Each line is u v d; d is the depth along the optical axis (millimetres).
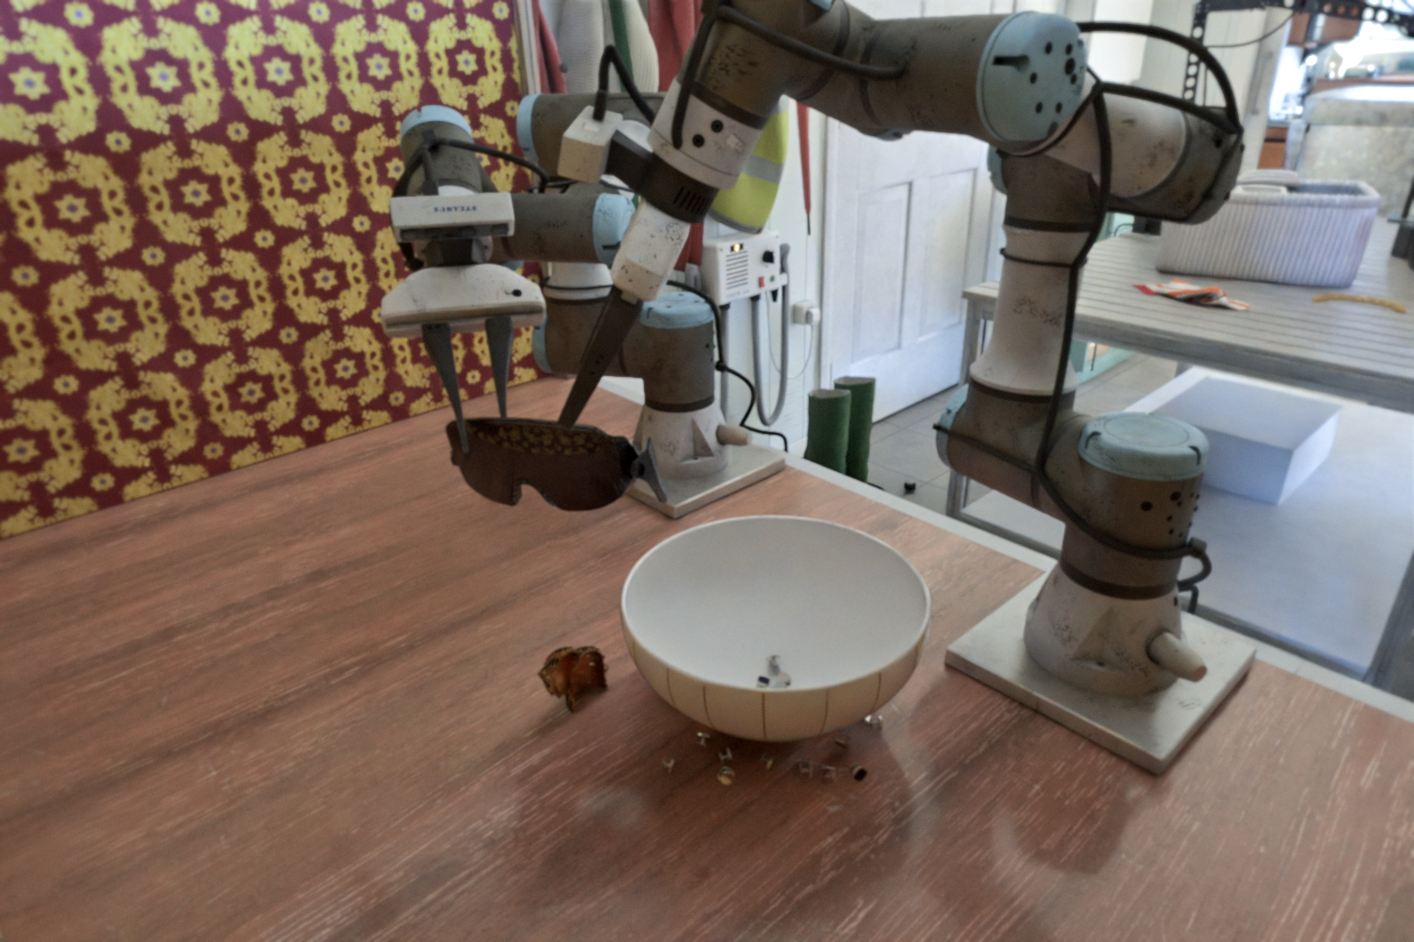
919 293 3105
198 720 748
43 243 976
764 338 2616
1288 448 2024
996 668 750
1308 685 746
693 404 1067
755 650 775
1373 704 728
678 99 517
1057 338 723
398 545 999
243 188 1091
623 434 1260
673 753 697
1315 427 2123
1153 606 697
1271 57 3316
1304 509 2060
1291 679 753
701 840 621
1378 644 1531
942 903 571
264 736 728
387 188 1209
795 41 482
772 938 552
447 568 952
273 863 614
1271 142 5010
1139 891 574
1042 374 729
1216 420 2177
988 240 3306
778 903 574
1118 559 684
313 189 1146
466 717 741
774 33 483
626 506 1066
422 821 644
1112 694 715
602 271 1054
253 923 573
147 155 1015
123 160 1001
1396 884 573
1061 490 706
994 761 680
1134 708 701
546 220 812
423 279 709
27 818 657
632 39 1824
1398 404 1397
